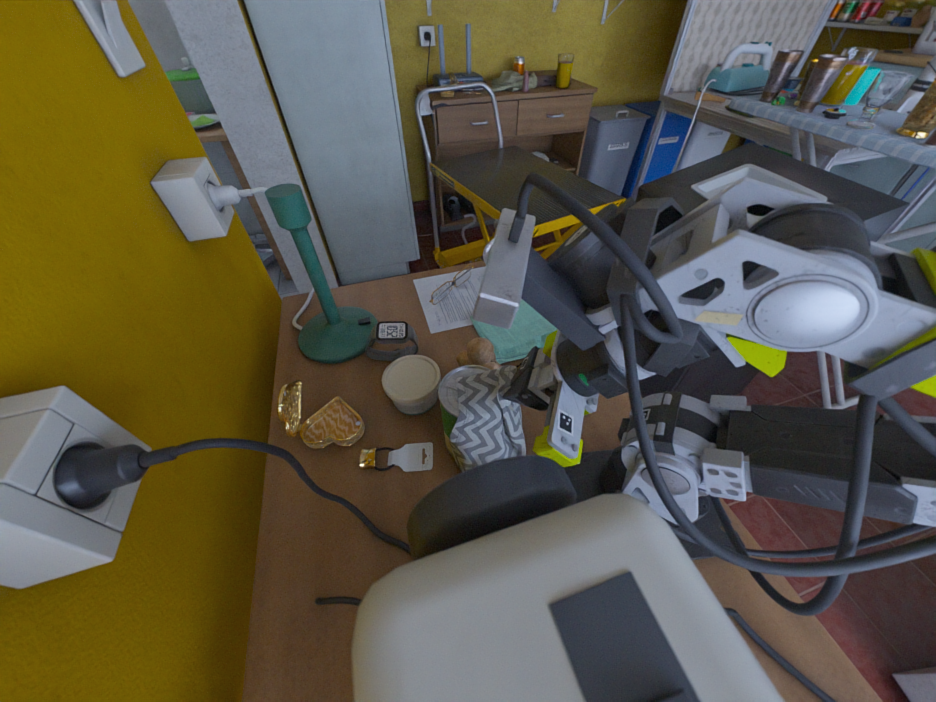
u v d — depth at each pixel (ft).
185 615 1.072
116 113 1.301
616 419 1.615
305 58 4.253
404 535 1.282
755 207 4.058
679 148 8.262
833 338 0.546
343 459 1.488
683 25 5.975
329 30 4.150
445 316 2.117
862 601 3.166
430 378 1.584
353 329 1.936
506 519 0.488
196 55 3.829
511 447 1.358
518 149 5.439
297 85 4.400
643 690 0.317
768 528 3.592
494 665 0.332
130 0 5.126
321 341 1.882
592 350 0.884
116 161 1.240
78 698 0.736
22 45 0.970
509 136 6.759
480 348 1.508
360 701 0.334
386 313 2.141
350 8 4.078
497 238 0.760
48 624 0.714
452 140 6.436
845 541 0.610
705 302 0.624
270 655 1.055
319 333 1.913
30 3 1.030
